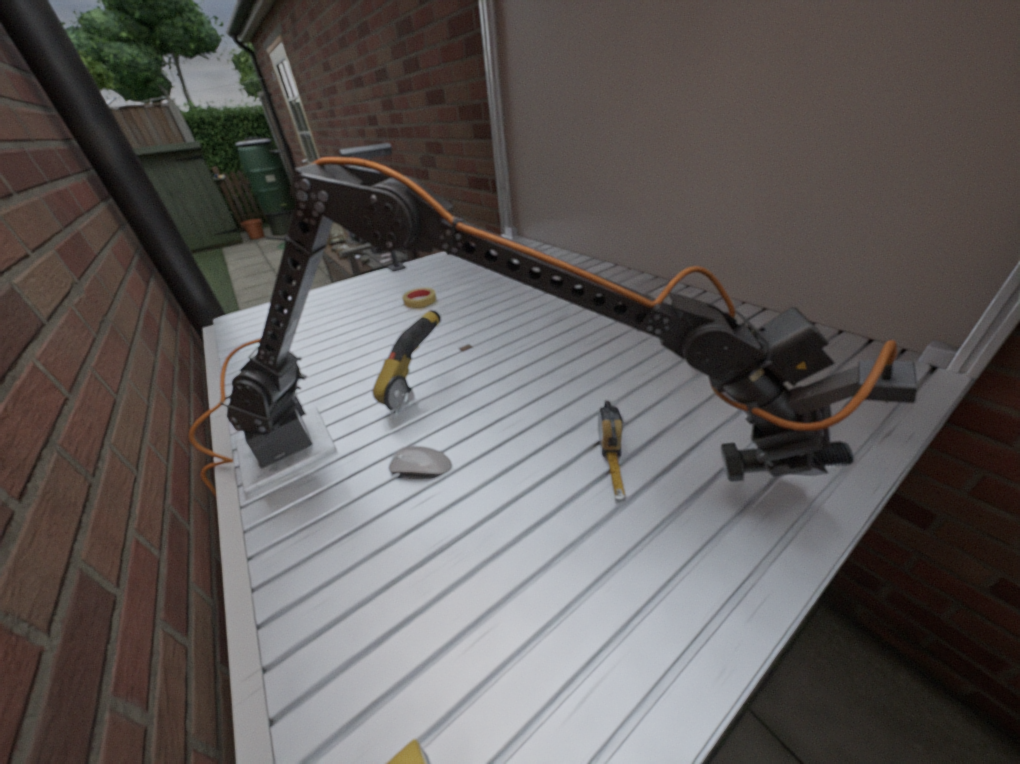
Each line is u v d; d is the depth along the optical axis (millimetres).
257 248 5593
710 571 485
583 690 400
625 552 514
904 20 656
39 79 987
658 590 473
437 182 2305
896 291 793
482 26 1390
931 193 704
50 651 347
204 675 548
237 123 6302
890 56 682
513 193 1677
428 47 1855
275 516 622
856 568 1127
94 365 645
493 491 614
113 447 587
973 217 677
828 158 798
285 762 378
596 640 435
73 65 1002
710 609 450
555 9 1173
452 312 1164
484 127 1740
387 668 432
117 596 455
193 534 708
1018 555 832
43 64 970
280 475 677
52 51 969
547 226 1580
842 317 884
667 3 926
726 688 392
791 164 851
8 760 282
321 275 4357
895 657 1122
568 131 1308
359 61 2541
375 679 425
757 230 955
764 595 457
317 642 460
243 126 6357
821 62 754
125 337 821
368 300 1301
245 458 713
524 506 586
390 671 430
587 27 1112
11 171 684
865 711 1036
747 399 479
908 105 687
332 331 1134
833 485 581
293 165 5591
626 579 486
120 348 772
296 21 3237
